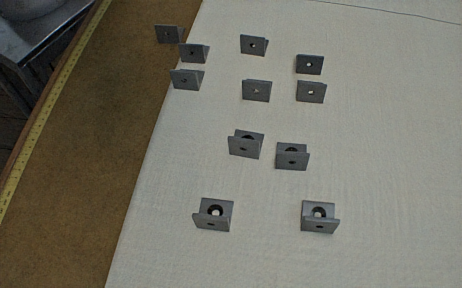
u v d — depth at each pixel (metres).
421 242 0.300
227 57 0.428
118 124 0.377
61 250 0.300
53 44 0.623
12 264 0.291
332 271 0.290
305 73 0.411
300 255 0.298
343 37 0.449
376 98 0.392
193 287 0.284
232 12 0.478
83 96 0.400
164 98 0.396
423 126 0.371
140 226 0.314
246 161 0.349
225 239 0.307
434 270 0.285
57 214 0.320
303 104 0.388
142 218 0.318
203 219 0.288
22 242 0.303
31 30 0.613
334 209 0.314
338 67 0.418
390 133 0.365
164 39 0.441
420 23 0.467
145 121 0.379
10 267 0.290
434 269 0.286
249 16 0.472
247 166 0.346
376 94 0.396
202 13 0.478
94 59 0.434
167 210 0.322
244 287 0.284
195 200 0.328
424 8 0.490
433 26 0.466
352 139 0.362
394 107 0.385
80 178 0.341
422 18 0.474
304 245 0.303
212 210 0.320
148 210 0.322
